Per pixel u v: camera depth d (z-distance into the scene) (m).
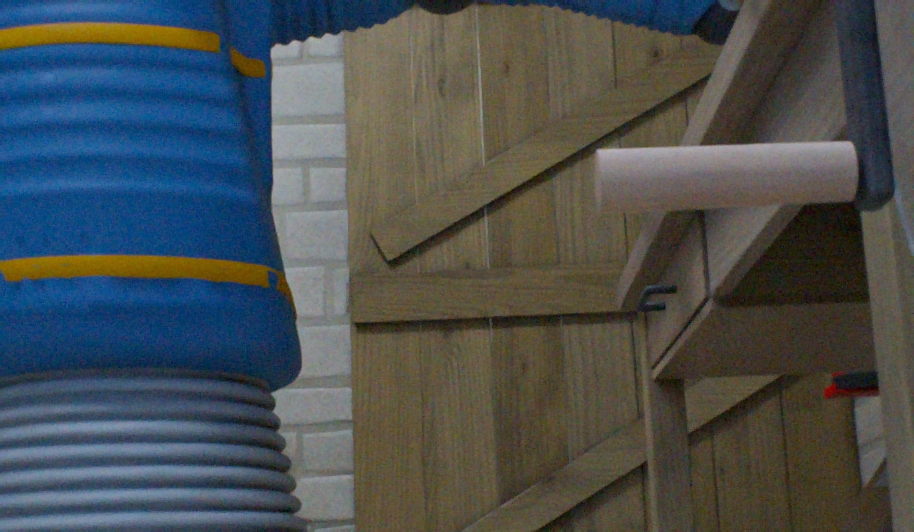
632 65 3.537
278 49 3.610
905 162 0.807
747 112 1.394
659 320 2.131
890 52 0.826
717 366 2.149
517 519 3.287
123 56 1.352
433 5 1.993
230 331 1.373
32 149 1.332
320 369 3.436
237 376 1.439
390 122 3.513
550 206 3.463
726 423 3.345
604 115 3.493
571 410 3.356
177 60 1.367
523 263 3.433
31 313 1.322
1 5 1.371
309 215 3.519
